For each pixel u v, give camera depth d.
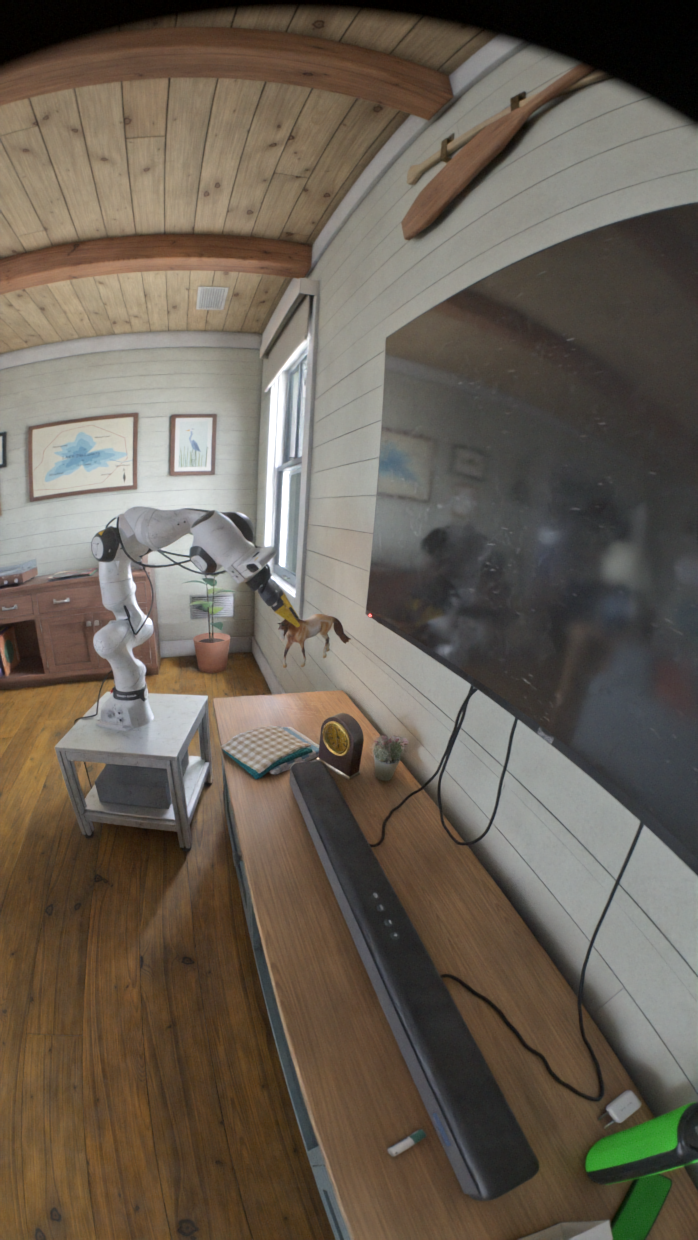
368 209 0.604
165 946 1.143
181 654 3.372
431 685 0.950
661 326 0.154
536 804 0.638
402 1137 0.331
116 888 1.321
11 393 1.913
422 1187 0.266
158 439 2.465
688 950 0.322
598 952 0.478
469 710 0.815
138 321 1.762
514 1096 0.359
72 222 0.612
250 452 2.685
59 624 2.567
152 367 2.142
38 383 1.945
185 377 2.250
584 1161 0.241
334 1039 0.463
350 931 0.613
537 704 0.482
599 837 0.500
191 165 0.427
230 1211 0.476
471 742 0.817
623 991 0.412
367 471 1.109
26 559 2.635
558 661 0.438
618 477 0.293
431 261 0.519
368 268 0.761
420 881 0.725
